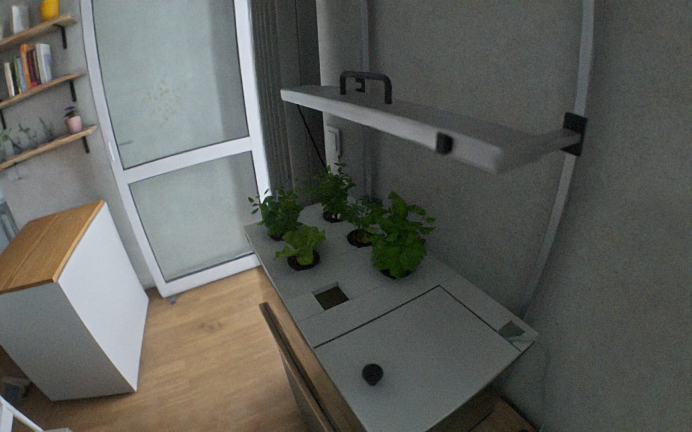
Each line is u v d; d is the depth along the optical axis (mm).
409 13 541
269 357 1535
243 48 1554
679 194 237
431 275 571
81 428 1009
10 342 869
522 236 481
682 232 240
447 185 612
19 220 1304
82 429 1006
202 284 2027
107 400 1190
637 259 305
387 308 506
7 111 1051
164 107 1474
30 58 940
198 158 1689
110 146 1362
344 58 795
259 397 1324
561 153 379
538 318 483
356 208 670
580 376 412
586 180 354
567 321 427
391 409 350
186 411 1220
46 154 1299
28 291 845
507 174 477
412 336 452
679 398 239
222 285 2039
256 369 1466
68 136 1244
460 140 261
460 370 390
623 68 259
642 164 275
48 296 896
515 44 383
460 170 569
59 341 988
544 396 491
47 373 1017
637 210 294
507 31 385
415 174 691
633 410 313
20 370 1188
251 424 1196
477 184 542
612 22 247
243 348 1583
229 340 1628
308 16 672
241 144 1793
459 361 404
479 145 245
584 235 376
